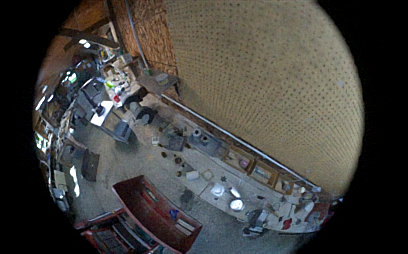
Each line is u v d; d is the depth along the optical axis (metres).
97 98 3.131
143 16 0.377
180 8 0.251
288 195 0.517
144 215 0.892
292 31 0.118
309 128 0.264
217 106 0.643
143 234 0.692
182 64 0.548
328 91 0.122
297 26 0.092
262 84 0.335
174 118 1.238
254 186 0.729
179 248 0.501
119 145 1.841
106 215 0.466
